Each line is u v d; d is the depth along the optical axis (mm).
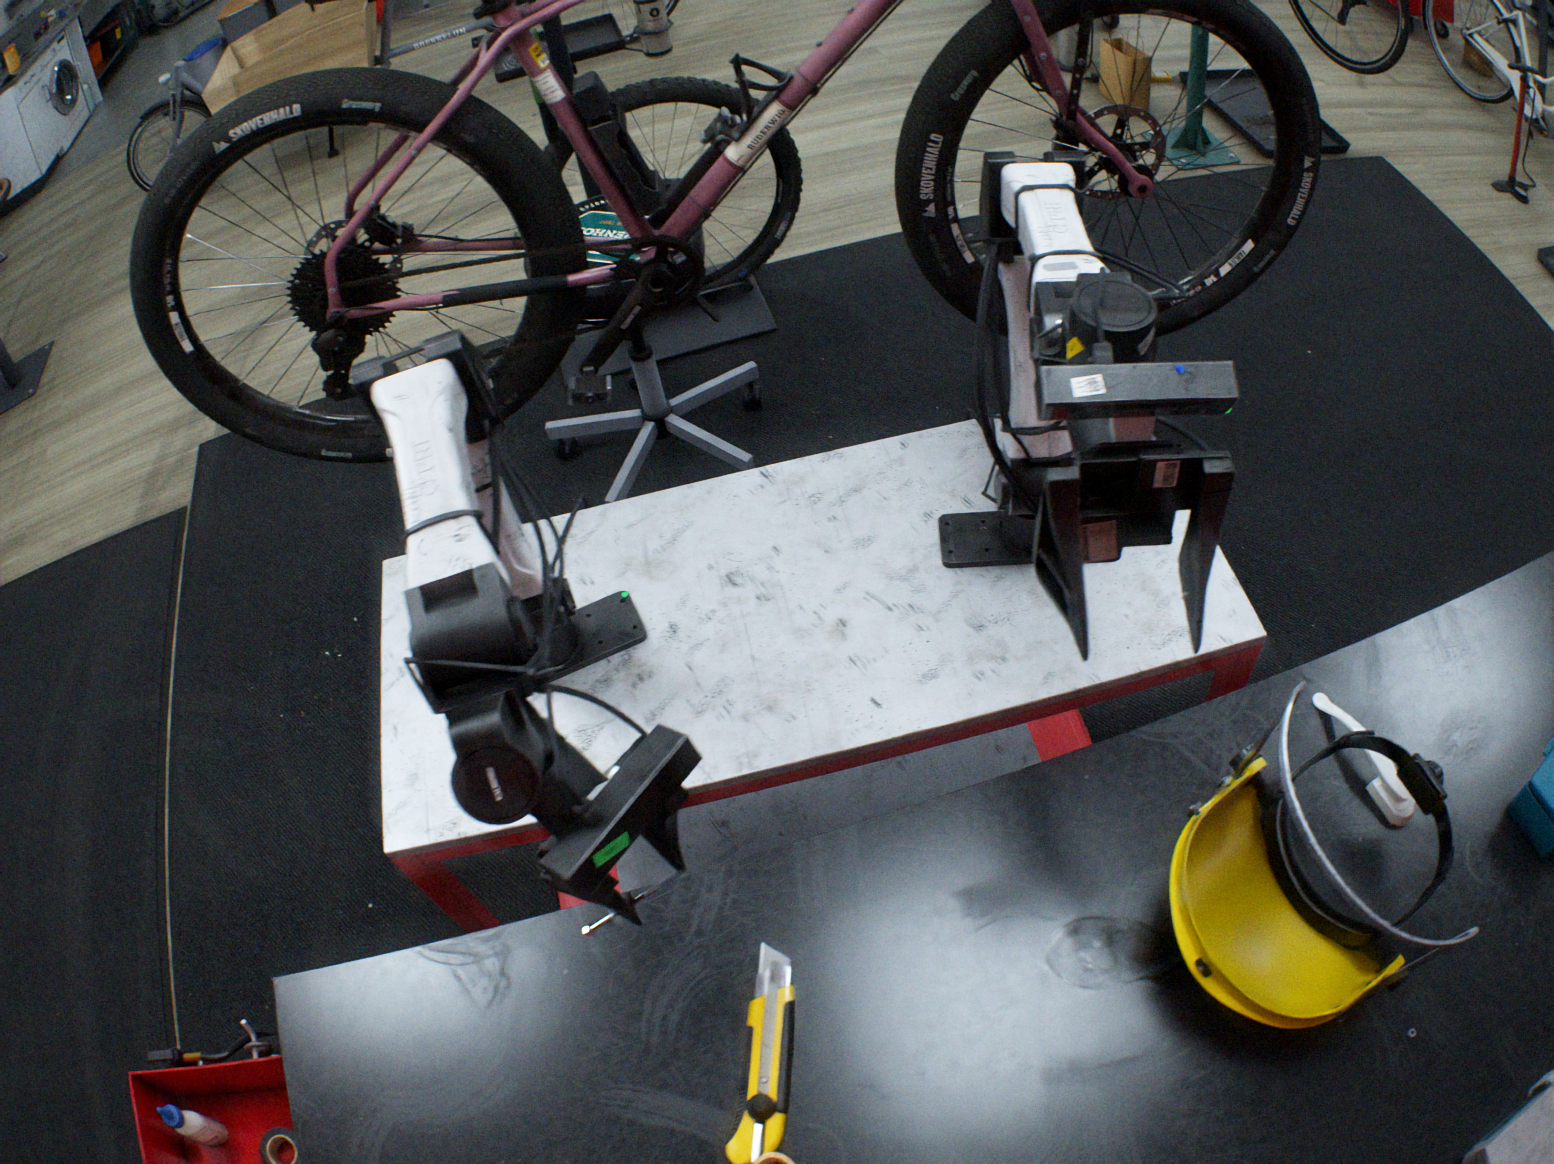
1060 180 878
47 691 2323
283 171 3829
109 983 1824
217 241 3565
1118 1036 814
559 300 1522
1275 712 975
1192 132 3118
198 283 3394
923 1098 805
